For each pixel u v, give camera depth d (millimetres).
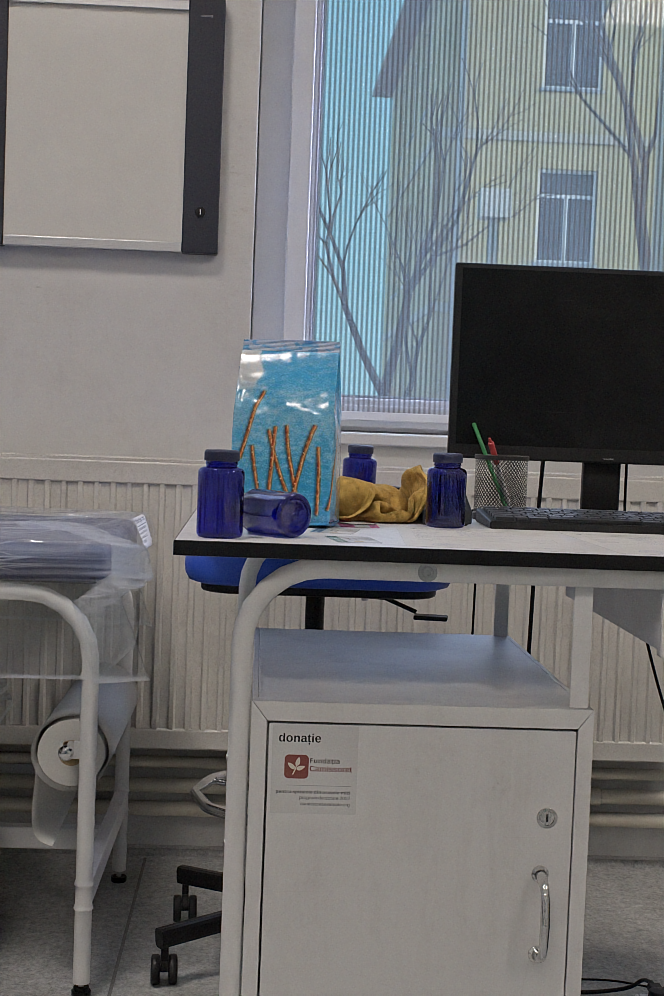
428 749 1689
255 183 3150
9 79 3007
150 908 2803
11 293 3063
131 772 3133
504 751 1694
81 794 2339
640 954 2658
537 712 1692
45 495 2958
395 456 3121
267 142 3258
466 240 3257
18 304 3065
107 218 3032
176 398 3092
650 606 1766
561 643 3032
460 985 1707
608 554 1656
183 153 3032
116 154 3026
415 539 1758
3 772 3120
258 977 1713
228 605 2995
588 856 3188
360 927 1698
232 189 3072
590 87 3251
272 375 1890
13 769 3121
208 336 3088
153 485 2973
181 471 2967
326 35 3217
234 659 1674
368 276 3252
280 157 3261
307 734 1681
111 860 3093
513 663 2008
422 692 1766
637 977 2545
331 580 2347
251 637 1675
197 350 3088
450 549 1646
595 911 2886
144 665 2993
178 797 3141
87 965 2358
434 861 1697
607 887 3040
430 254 3255
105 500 2970
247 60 3059
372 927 1698
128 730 2933
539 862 1703
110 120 3021
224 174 3070
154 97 3023
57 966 2493
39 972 2463
